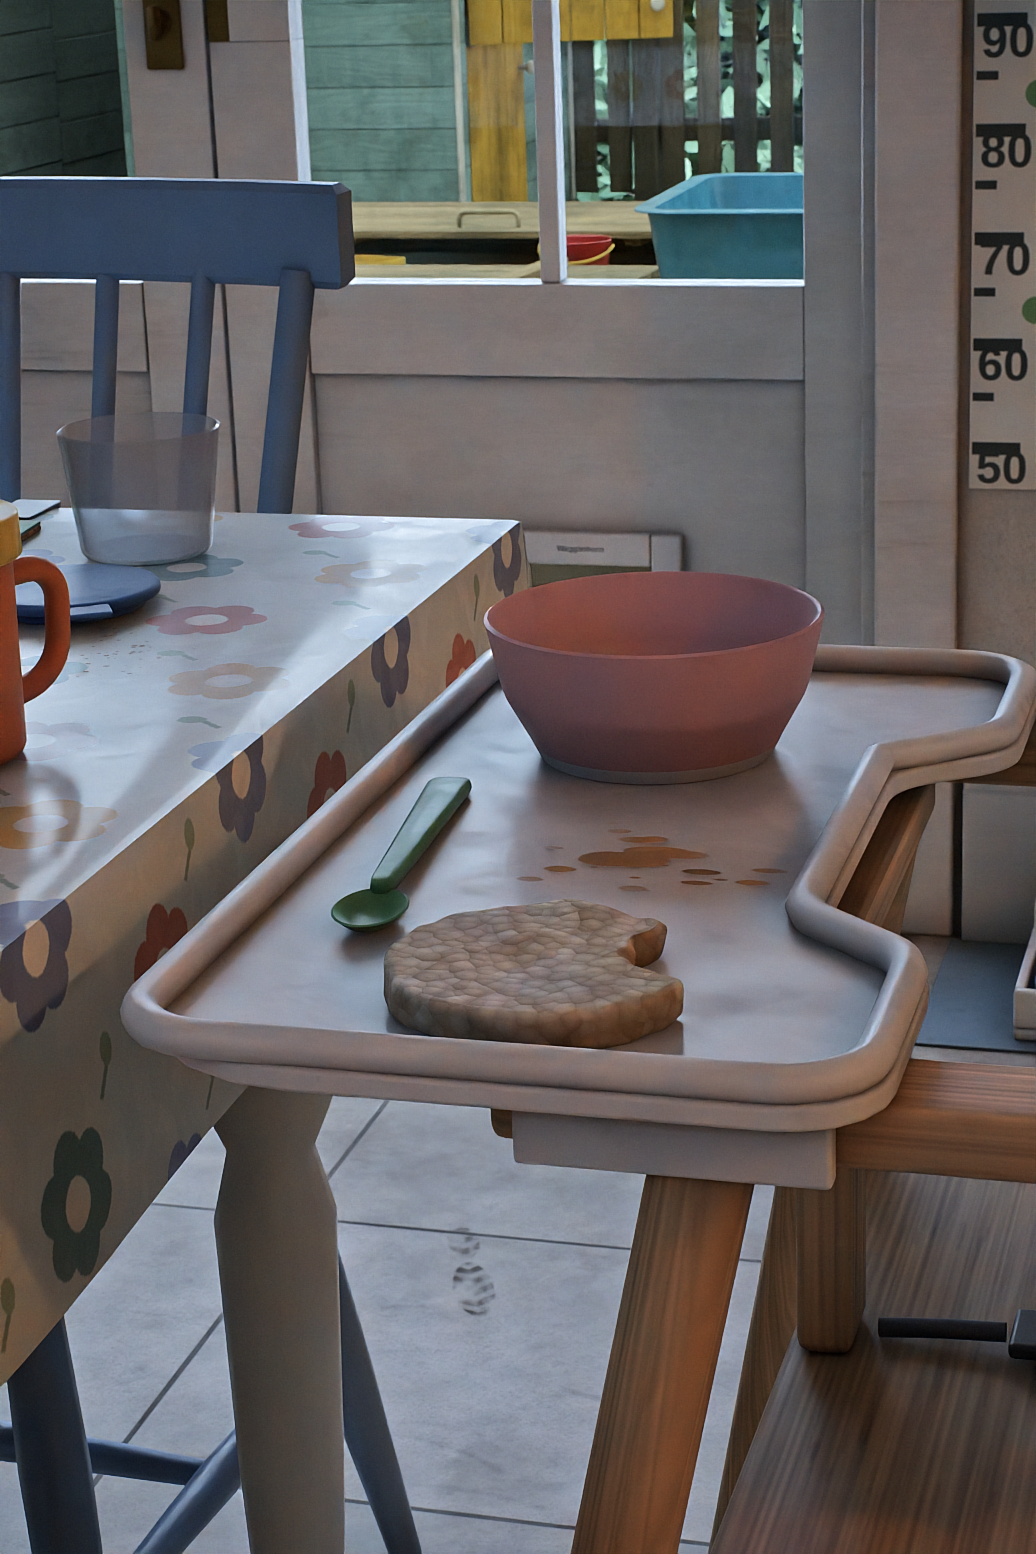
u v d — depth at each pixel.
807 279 3.034
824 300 3.035
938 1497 0.924
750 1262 2.288
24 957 0.901
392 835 0.993
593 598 1.114
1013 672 1.128
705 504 3.149
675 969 0.866
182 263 1.728
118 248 1.743
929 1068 0.811
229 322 3.219
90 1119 0.943
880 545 2.841
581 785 1.038
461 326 3.150
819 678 1.160
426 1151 2.504
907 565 2.840
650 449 3.147
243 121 3.145
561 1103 0.786
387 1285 2.272
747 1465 0.947
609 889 0.934
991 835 2.898
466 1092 0.793
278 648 1.209
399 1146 2.516
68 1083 0.929
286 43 3.106
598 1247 2.321
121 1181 0.967
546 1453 2.026
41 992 0.912
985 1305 1.043
